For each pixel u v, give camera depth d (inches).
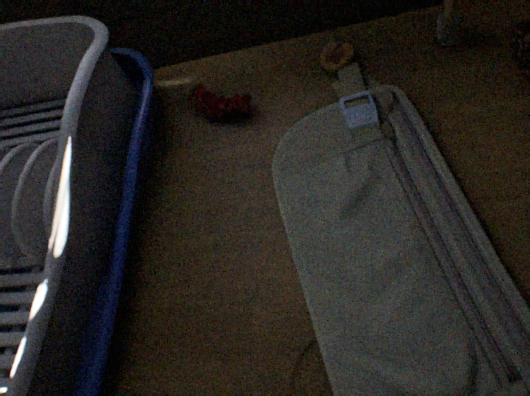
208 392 11.61
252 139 16.02
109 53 16.23
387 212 12.60
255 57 18.47
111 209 14.84
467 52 15.39
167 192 15.79
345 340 11.13
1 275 14.85
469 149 13.32
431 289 11.10
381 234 12.30
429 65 15.56
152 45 23.81
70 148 12.60
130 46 23.88
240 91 17.59
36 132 19.69
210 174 15.68
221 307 12.80
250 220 14.15
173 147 16.94
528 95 13.76
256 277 13.01
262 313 12.36
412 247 11.78
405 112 14.40
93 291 13.38
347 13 22.00
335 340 11.20
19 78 18.98
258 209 14.29
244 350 11.94
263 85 17.41
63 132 12.75
